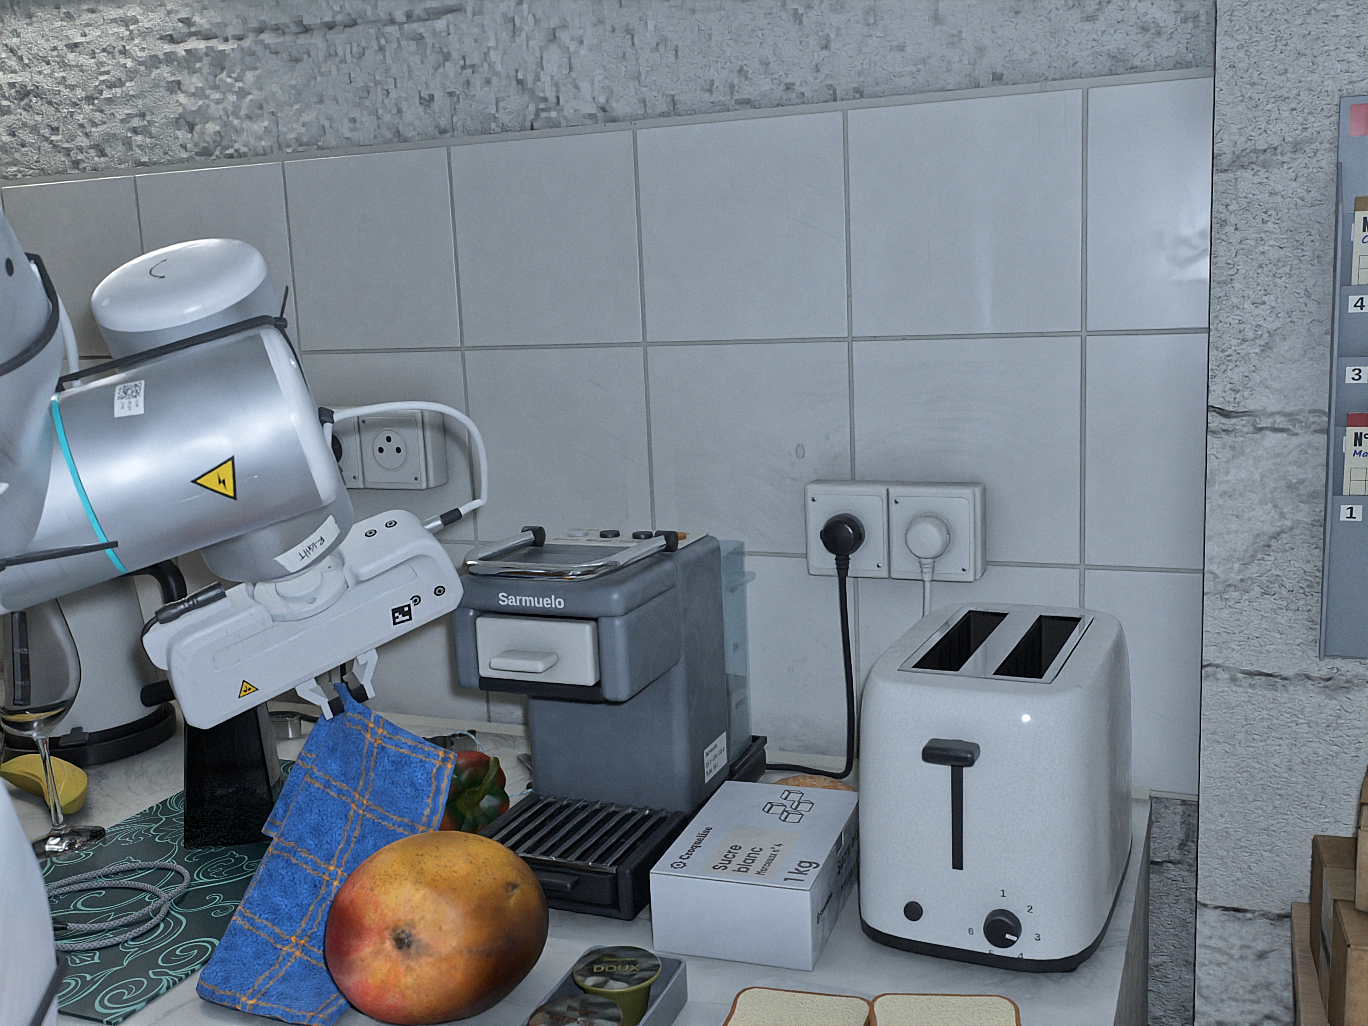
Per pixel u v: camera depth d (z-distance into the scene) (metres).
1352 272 0.941
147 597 1.571
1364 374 0.952
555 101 1.286
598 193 1.265
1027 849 0.859
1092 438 1.132
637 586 0.961
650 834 1.067
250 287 0.745
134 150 1.483
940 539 1.130
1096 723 0.879
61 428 0.661
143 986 0.911
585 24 1.256
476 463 1.368
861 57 1.165
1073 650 0.952
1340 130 0.956
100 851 1.139
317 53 1.371
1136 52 1.082
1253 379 1.011
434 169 1.327
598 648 0.959
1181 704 1.142
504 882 0.839
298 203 1.395
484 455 0.907
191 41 1.428
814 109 1.175
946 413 1.175
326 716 0.937
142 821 1.201
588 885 0.976
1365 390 0.955
